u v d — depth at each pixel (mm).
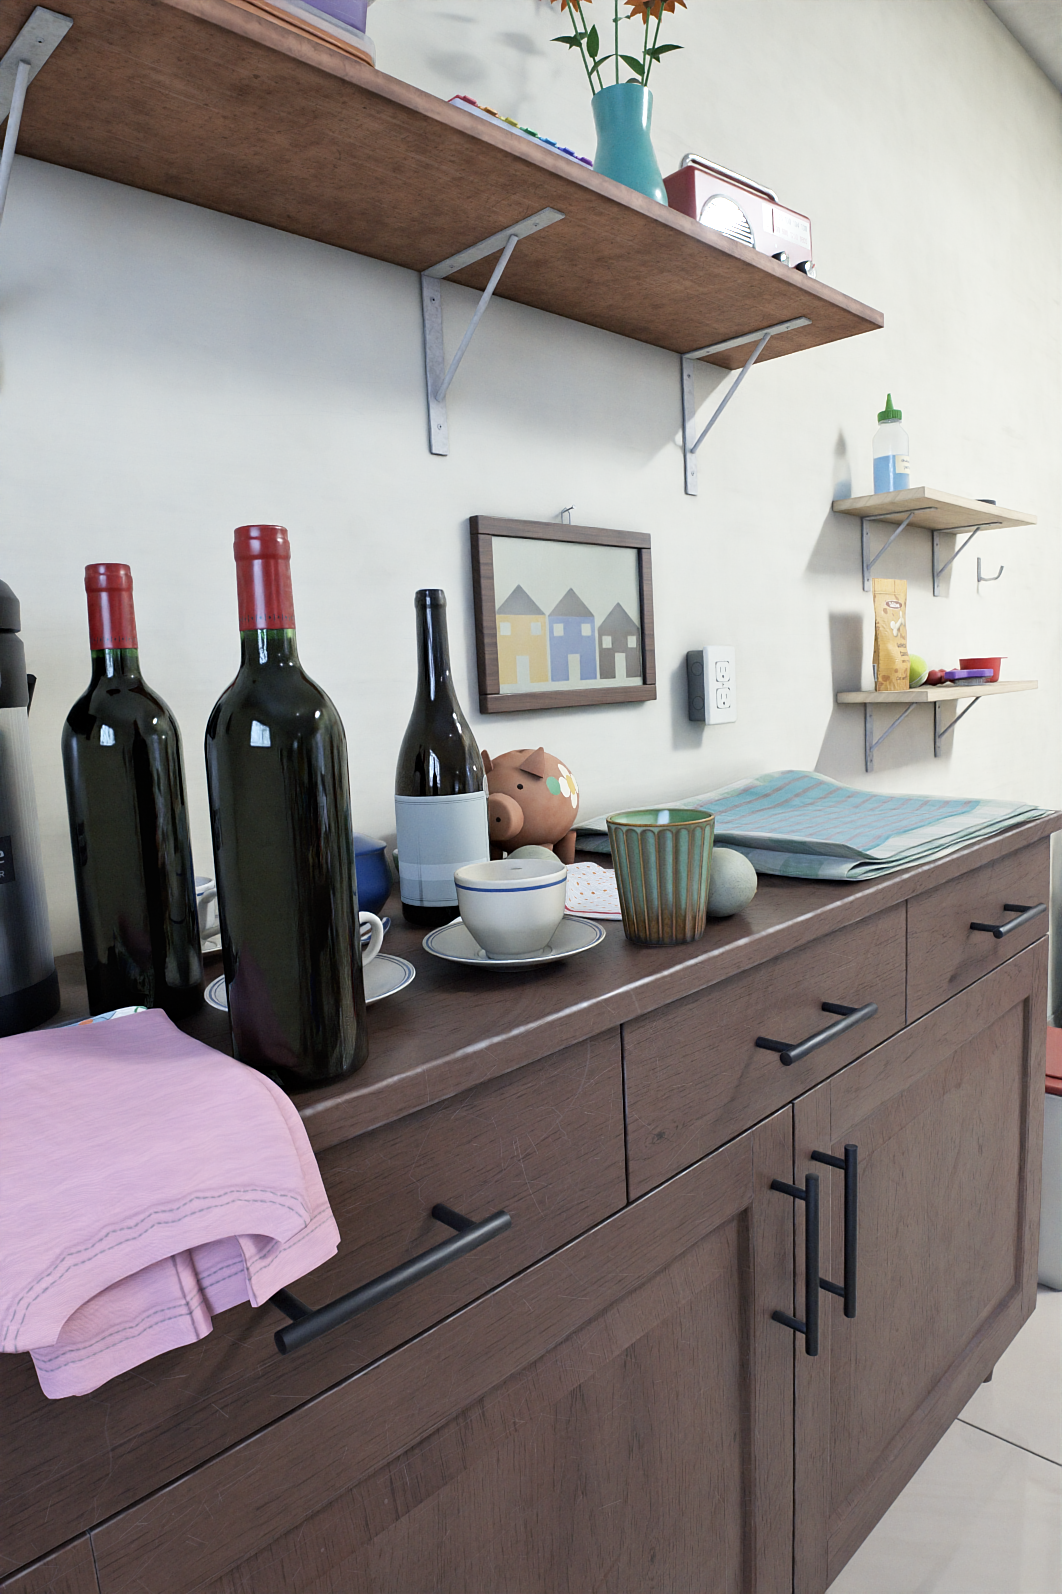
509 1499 642
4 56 653
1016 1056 1288
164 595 896
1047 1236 1624
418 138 805
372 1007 660
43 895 671
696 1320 787
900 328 1904
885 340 1861
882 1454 1078
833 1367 976
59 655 833
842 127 1722
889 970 998
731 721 1467
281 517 977
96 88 703
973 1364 1245
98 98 716
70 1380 392
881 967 985
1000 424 2287
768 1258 859
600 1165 690
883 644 1735
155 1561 464
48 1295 381
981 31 2160
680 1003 747
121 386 857
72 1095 460
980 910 1166
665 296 1187
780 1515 904
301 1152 480
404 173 862
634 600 1352
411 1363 576
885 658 1738
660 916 767
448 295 1111
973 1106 1188
